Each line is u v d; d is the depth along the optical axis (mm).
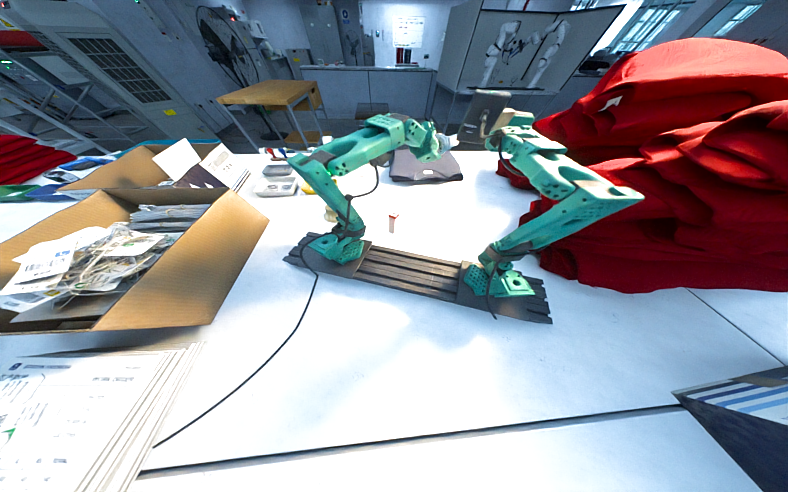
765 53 316
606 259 356
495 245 285
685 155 236
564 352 303
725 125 223
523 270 410
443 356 296
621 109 376
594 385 275
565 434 240
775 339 324
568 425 246
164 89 1906
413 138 237
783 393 236
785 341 322
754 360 301
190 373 274
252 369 279
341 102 3493
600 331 327
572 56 2248
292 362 286
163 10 2509
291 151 945
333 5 4117
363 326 324
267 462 221
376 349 301
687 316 348
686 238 239
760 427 206
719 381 279
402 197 589
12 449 179
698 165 239
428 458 224
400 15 6507
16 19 1432
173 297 266
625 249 344
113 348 271
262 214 472
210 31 1835
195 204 421
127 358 230
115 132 3021
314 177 184
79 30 1438
